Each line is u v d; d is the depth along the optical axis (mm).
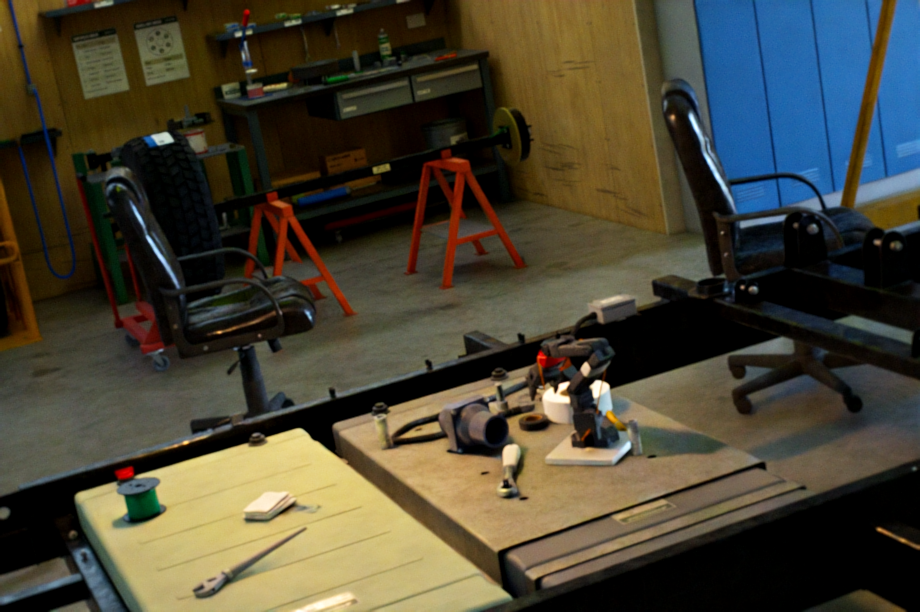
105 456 5989
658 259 7366
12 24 8727
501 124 7847
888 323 4245
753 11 7308
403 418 3947
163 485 3807
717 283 4354
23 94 8807
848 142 7620
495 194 9634
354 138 9578
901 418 4897
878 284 4295
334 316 7434
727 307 4199
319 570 3134
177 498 3688
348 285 7999
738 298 4177
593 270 7387
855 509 2993
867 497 2999
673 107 4916
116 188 5322
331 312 7520
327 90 8777
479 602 2865
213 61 9180
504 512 3238
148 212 5719
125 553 3407
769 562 2936
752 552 2918
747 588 2927
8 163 8835
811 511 2955
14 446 6332
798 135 7506
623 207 8154
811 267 4581
